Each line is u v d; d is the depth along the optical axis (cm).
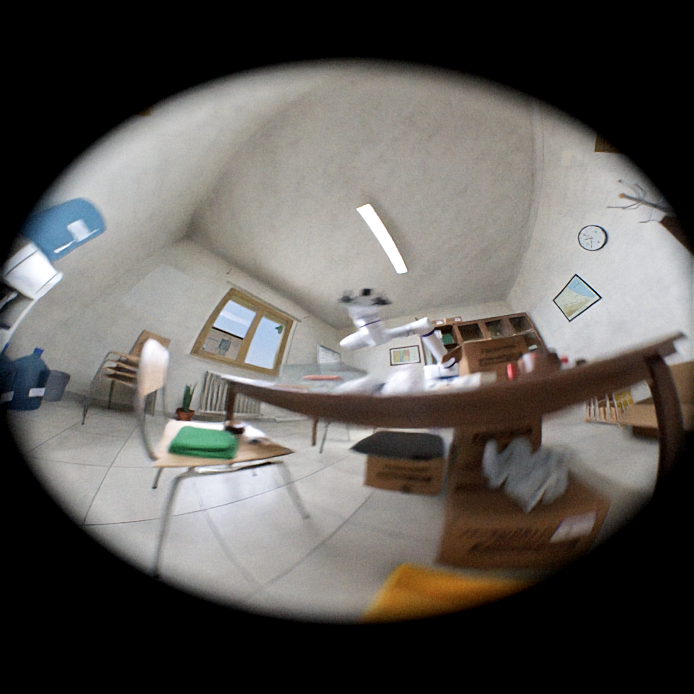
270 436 109.4
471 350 63.3
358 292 250.9
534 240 61.0
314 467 61.7
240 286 167.3
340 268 194.2
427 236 122.5
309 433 144.0
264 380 189.7
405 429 21.9
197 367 110.8
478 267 150.8
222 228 92.7
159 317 75.6
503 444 27.3
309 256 168.7
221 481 23.3
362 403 22.9
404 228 116.9
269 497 23.6
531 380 10.7
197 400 98.0
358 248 155.6
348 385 37.7
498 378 49.0
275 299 226.4
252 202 69.9
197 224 71.4
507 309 191.7
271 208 84.2
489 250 114.5
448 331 238.1
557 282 62.7
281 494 27.8
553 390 10.1
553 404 9.0
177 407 74.6
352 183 62.6
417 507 20.3
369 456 53.3
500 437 30.1
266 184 51.7
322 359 261.0
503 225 69.7
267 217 95.6
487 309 217.4
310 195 75.2
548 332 102.4
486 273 157.2
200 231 83.7
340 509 22.5
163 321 80.0
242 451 25.0
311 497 29.4
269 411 177.1
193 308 113.3
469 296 222.9
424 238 126.6
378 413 26.3
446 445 87.2
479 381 31.5
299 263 180.9
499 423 13.7
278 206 83.4
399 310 300.4
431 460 40.3
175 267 82.6
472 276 172.5
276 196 69.7
